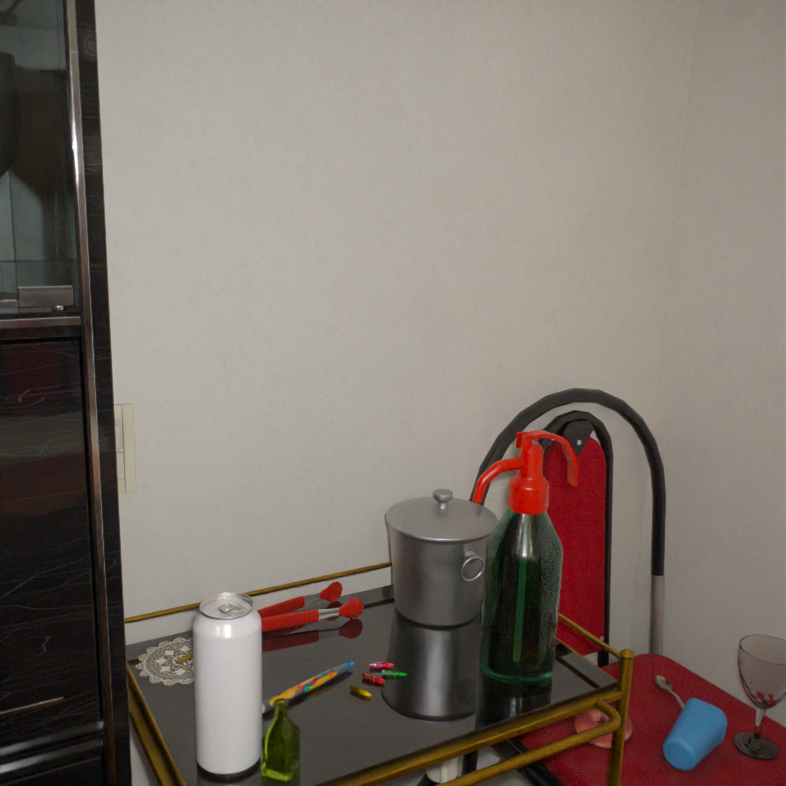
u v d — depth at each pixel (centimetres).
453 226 129.4
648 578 165.3
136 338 109.7
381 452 132.1
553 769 127.1
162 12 102.5
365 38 115.8
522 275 137.8
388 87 119.1
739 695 149.0
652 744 130.8
